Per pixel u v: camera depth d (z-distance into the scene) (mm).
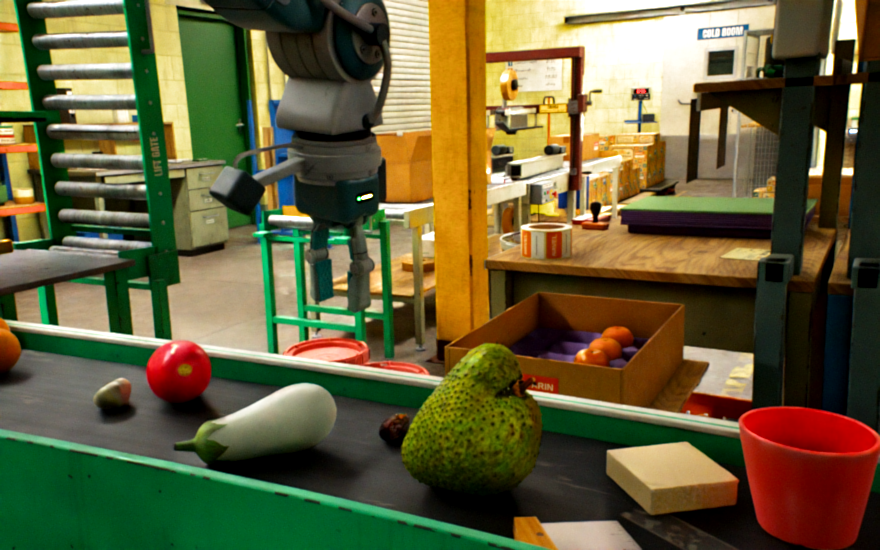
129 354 1351
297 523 657
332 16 558
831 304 1514
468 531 592
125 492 742
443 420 814
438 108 3636
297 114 595
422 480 849
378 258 6509
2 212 5524
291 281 5740
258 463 949
